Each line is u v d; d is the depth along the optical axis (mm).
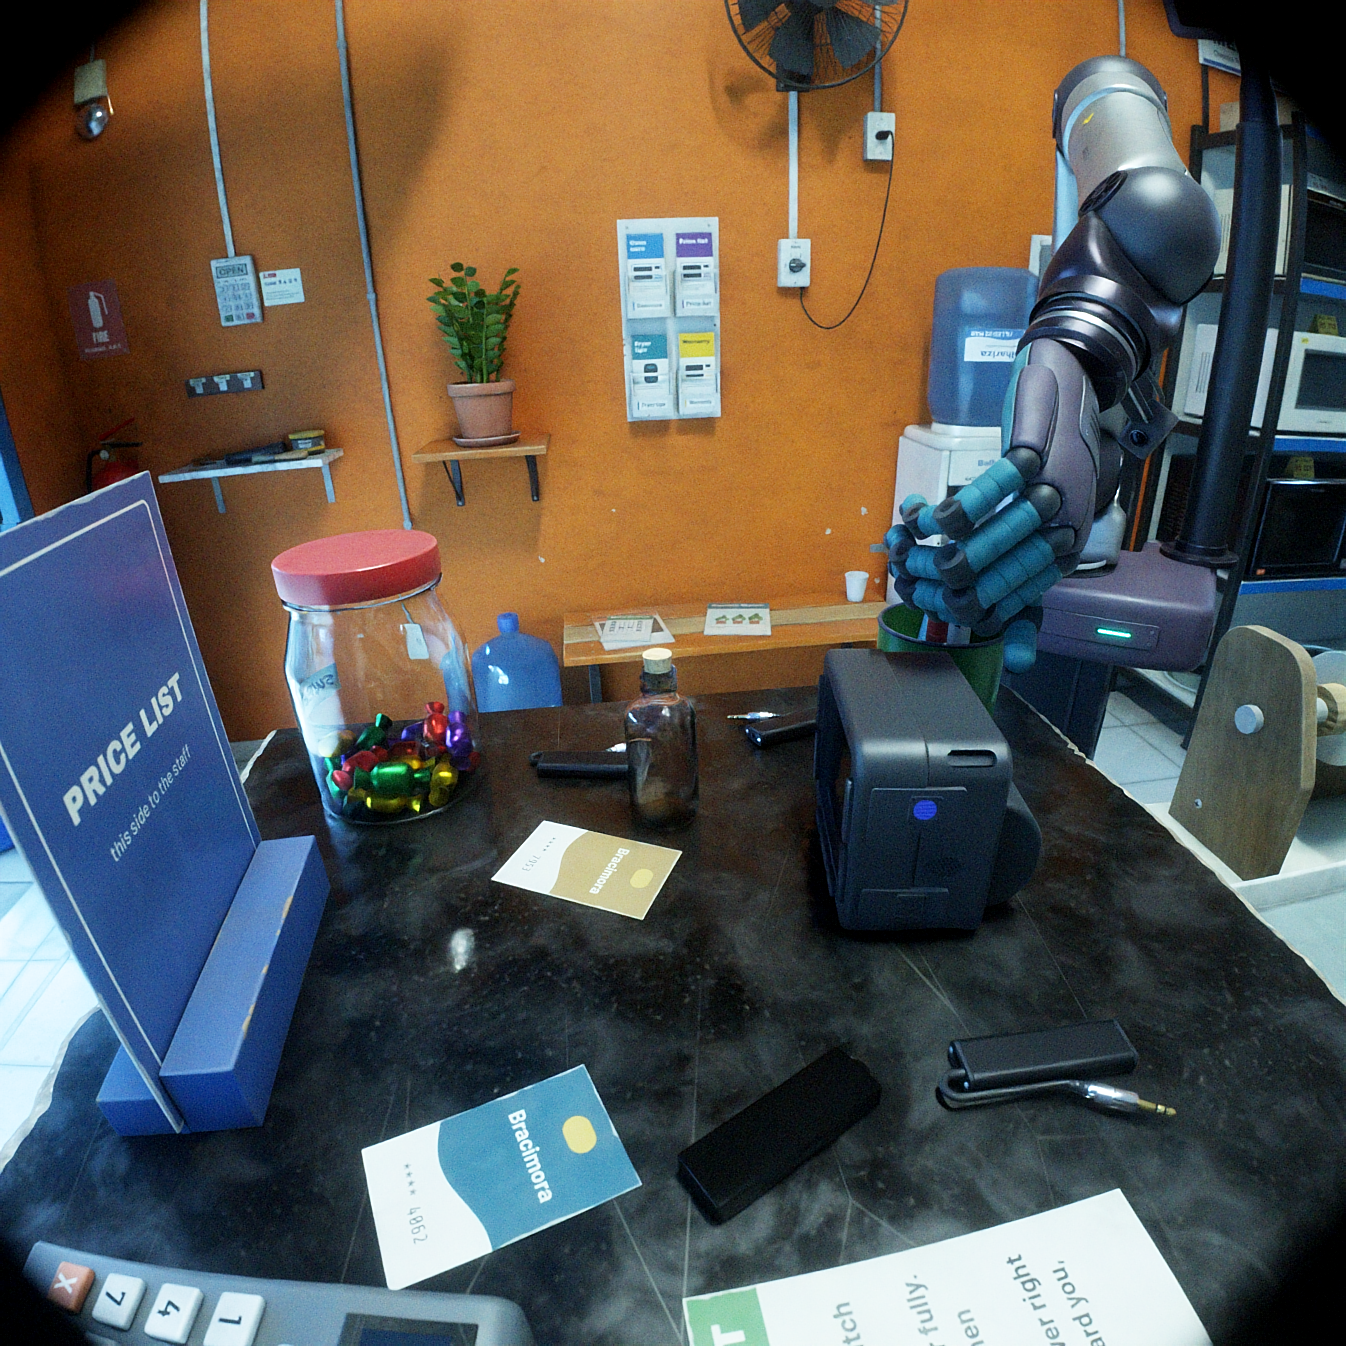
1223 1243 201
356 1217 230
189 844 293
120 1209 225
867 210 1944
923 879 318
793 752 487
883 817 303
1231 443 767
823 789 418
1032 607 366
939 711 323
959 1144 246
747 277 1994
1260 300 699
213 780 323
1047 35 1766
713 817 426
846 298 2041
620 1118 263
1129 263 347
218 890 314
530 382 2055
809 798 439
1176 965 309
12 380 1686
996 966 318
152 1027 245
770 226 1942
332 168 1767
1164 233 335
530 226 1884
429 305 1941
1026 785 442
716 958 331
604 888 375
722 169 1869
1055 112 572
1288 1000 284
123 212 1736
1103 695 965
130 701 261
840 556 2372
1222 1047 269
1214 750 581
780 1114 250
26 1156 238
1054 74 1814
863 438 2218
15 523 1489
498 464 2142
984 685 454
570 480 2183
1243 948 313
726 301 2016
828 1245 219
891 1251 215
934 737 303
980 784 296
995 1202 226
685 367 2051
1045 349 340
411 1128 260
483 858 401
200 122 1672
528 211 1868
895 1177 237
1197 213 330
